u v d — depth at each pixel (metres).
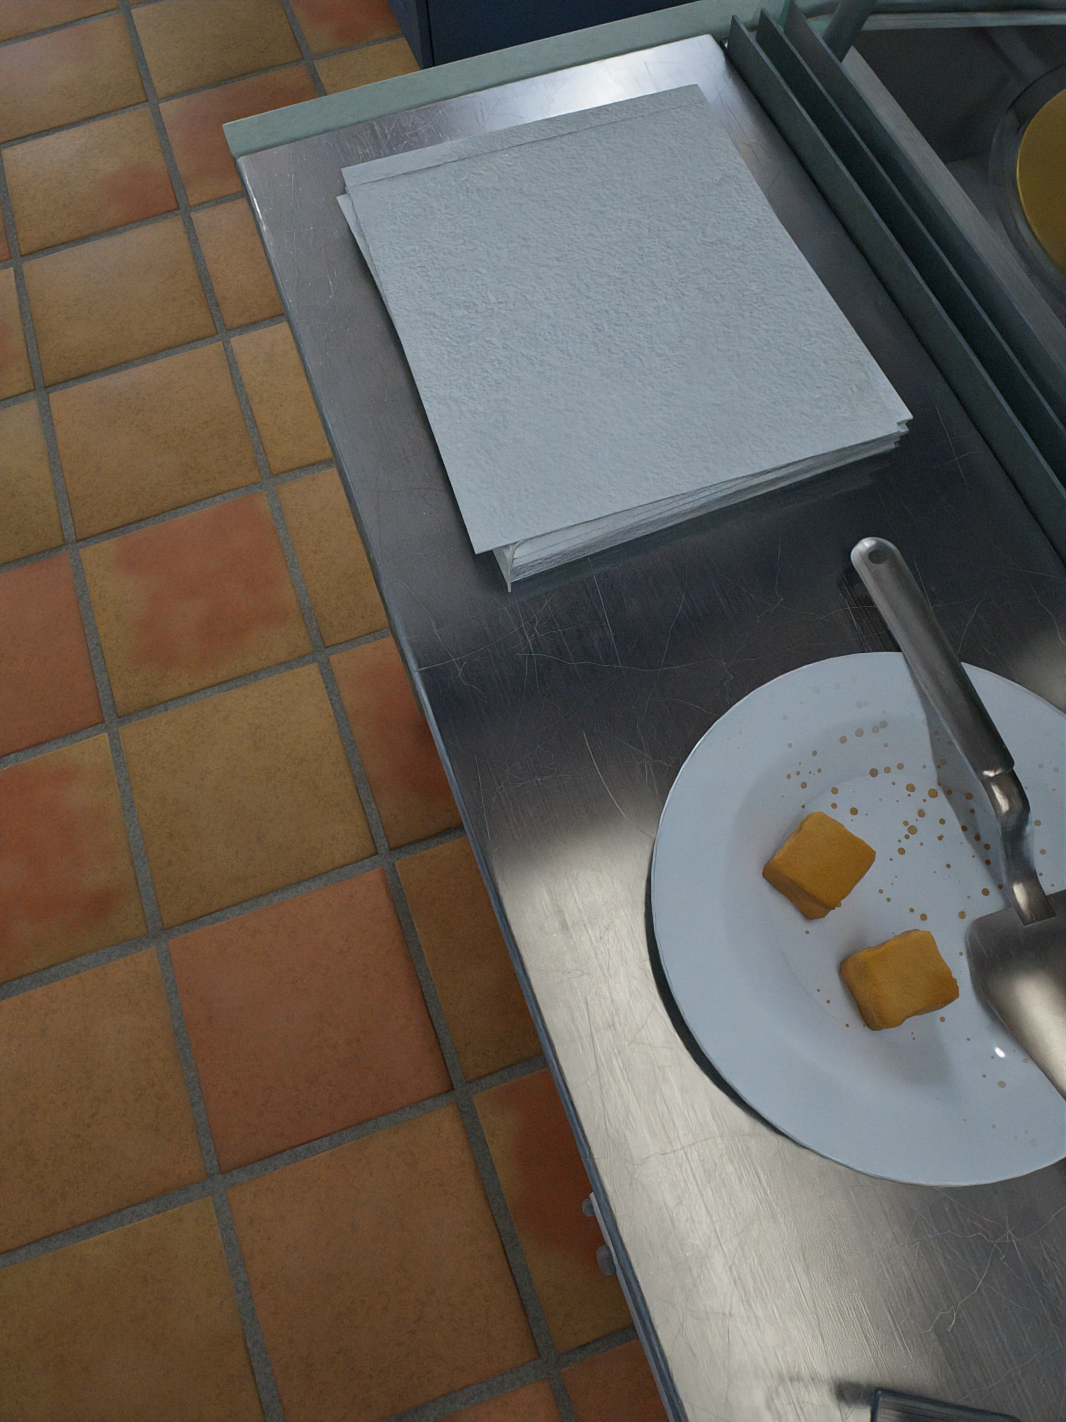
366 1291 1.091
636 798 0.362
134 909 1.253
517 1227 1.113
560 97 0.497
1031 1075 0.310
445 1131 1.151
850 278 0.449
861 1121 0.305
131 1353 1.071
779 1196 0.312
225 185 1.714
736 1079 0.309
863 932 0.338
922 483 0.408
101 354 1.581
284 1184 1.133
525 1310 1.083
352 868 1.269
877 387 0.406
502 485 0.390
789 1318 0.300
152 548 1.445
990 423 0.413
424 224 0.441
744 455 0.393
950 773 0.356
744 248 0.432
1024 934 0.331
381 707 1.347
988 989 0.324
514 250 0.434
